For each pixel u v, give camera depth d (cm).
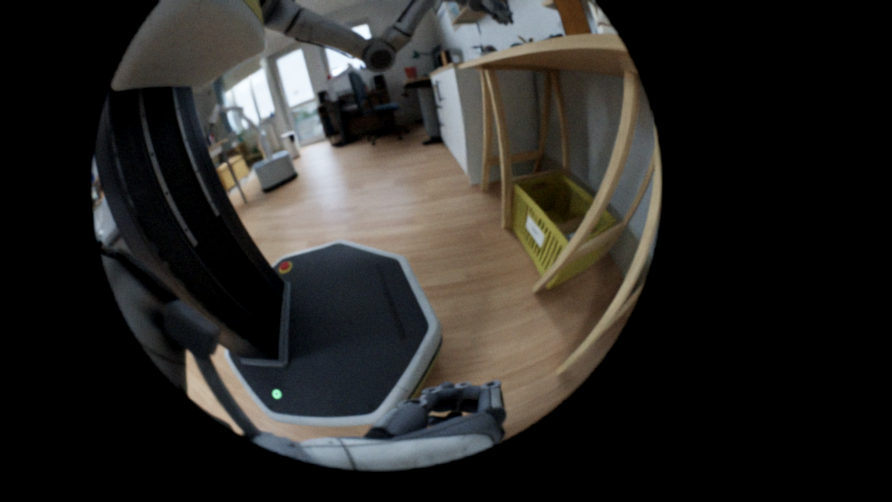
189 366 25.8
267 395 16.7
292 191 181.9
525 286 48.6
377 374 22.5
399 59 296.9
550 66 46.2
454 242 79.9
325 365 24.9
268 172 191.7
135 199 9.3
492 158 92.1
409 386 19.9
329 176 192.3
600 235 28.5
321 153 295.0
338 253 54.4
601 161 42.2
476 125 99.5
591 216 21.5
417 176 146.0
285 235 115.7
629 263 19.0
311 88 349.2
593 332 11.1
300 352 27.6
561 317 30.9
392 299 37.3
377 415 14.7
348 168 199.3
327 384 21.0
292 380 21.3
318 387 20.3
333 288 43.1
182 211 18.5
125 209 8.1
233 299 22.8
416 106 333.5
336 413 15.2
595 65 18.0
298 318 35.8
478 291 55.3
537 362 23.4
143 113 10.4
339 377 22.5
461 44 180.3
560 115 57.8
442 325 48.7
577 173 62.0
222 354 39.9
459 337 43.0
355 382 21.4
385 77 315.5
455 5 139.1
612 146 33.3
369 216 114.7
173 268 13.2
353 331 31.7
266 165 188.8
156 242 11.7
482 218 87.5
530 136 95.6
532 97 84.3
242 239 33.5
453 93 103.3
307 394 18.7
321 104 321.4
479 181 114.8
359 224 109.9
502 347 34.1
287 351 27.5
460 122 105.1
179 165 19.4
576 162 61.7
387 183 147.6
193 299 14.8
